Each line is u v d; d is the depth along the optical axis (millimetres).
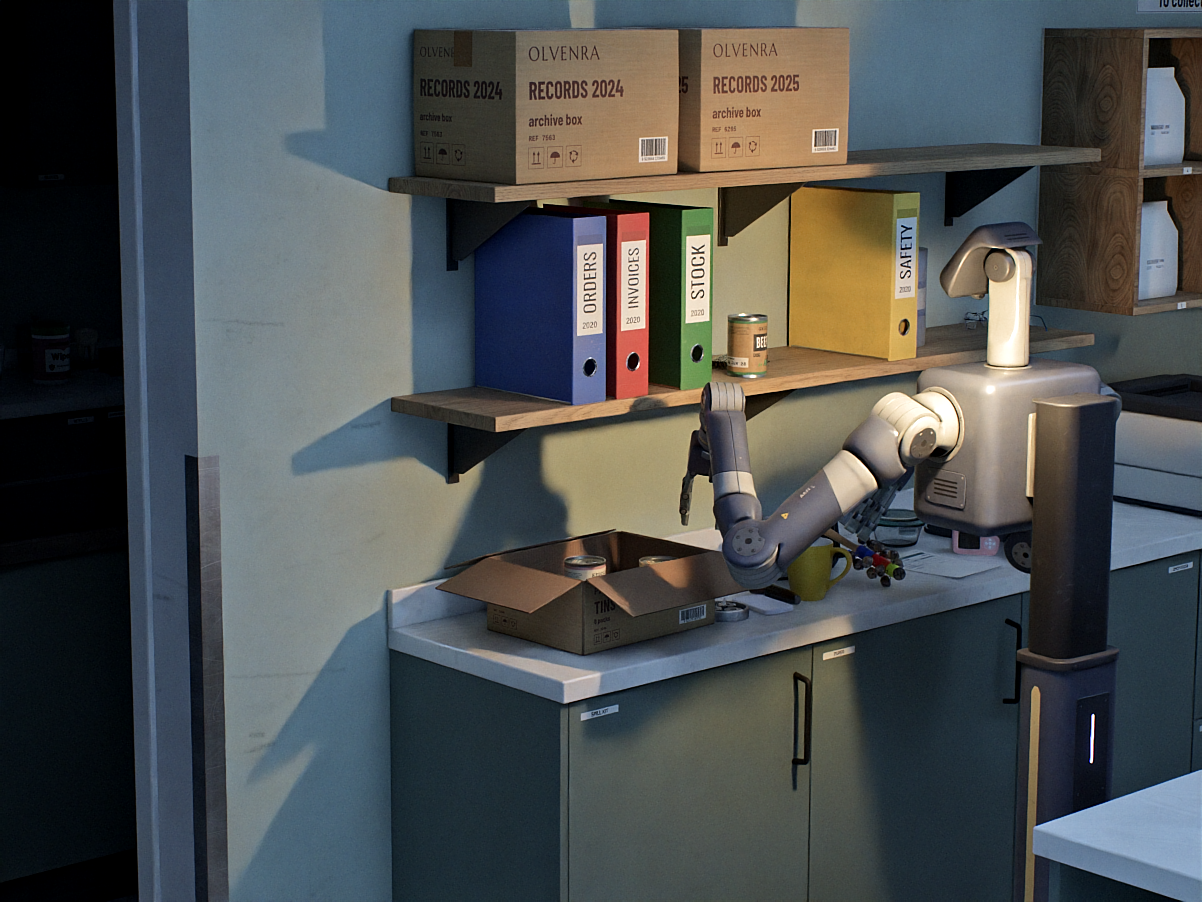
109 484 5964
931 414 4177
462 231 4436
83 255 7764
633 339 4403
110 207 7805
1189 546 5277
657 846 4342
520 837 4264
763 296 5017
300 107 4216
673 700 4322
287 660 4345
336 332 4325
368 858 4522
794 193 5005
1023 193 5521
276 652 4327
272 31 4160
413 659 4437
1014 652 4943
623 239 4356
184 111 4086
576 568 4470
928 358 4928
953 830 4886
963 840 4911
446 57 4274
